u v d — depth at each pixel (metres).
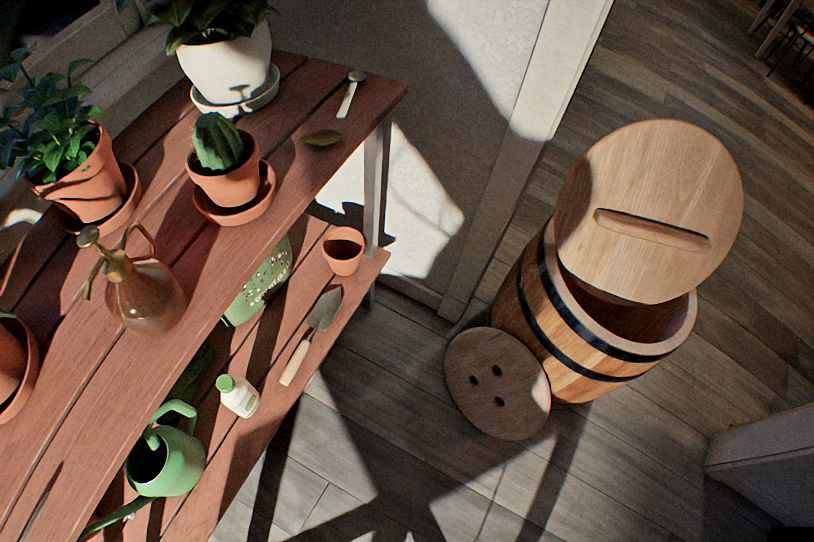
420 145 0.708
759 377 1.106
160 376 0.395
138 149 0.507
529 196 1.362
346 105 0.504
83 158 0.365
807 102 1.747
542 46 0.407
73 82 0.477
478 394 1.029
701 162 0.517
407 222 0.944
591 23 0.343
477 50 0.476
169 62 0.537
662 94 1.611
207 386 0.885
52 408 0.389
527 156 0.580
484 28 0.439
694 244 0.580
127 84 0.473
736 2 2.349
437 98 0.592
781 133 1.571
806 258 1.267
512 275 0.896
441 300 1.156
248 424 0.855
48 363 0.406
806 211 1.363
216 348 0.912
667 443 1.062
